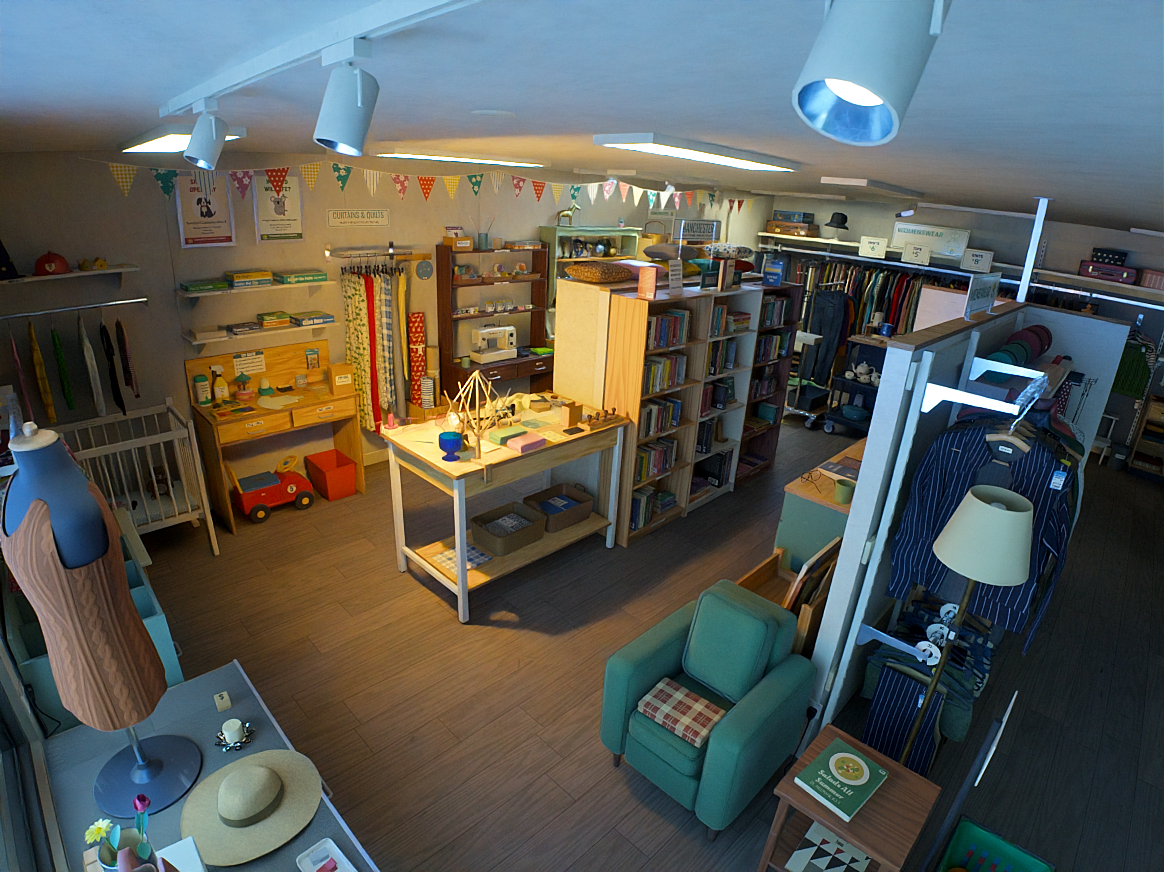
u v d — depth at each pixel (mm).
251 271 3829
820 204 7937
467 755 2489
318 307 4387
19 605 2170
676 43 911
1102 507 5020
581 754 2529
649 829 2214
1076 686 2946
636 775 2442
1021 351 2514
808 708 2412
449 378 5225
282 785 1748
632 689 2221
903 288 6918
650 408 3896
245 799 1626
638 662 2229
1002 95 986
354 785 2309
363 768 2387
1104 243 5834
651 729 2162
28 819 1516
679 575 3822
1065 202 3233
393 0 724
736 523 4482
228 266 3857
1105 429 6218
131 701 1501
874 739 2391
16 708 1749
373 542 3981
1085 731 2655
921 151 1932
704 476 4904
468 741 2557
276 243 4032
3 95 1241
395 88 1427
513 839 2149
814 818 1694
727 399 4659
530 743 2569
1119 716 2735
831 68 362
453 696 2792
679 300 3691
